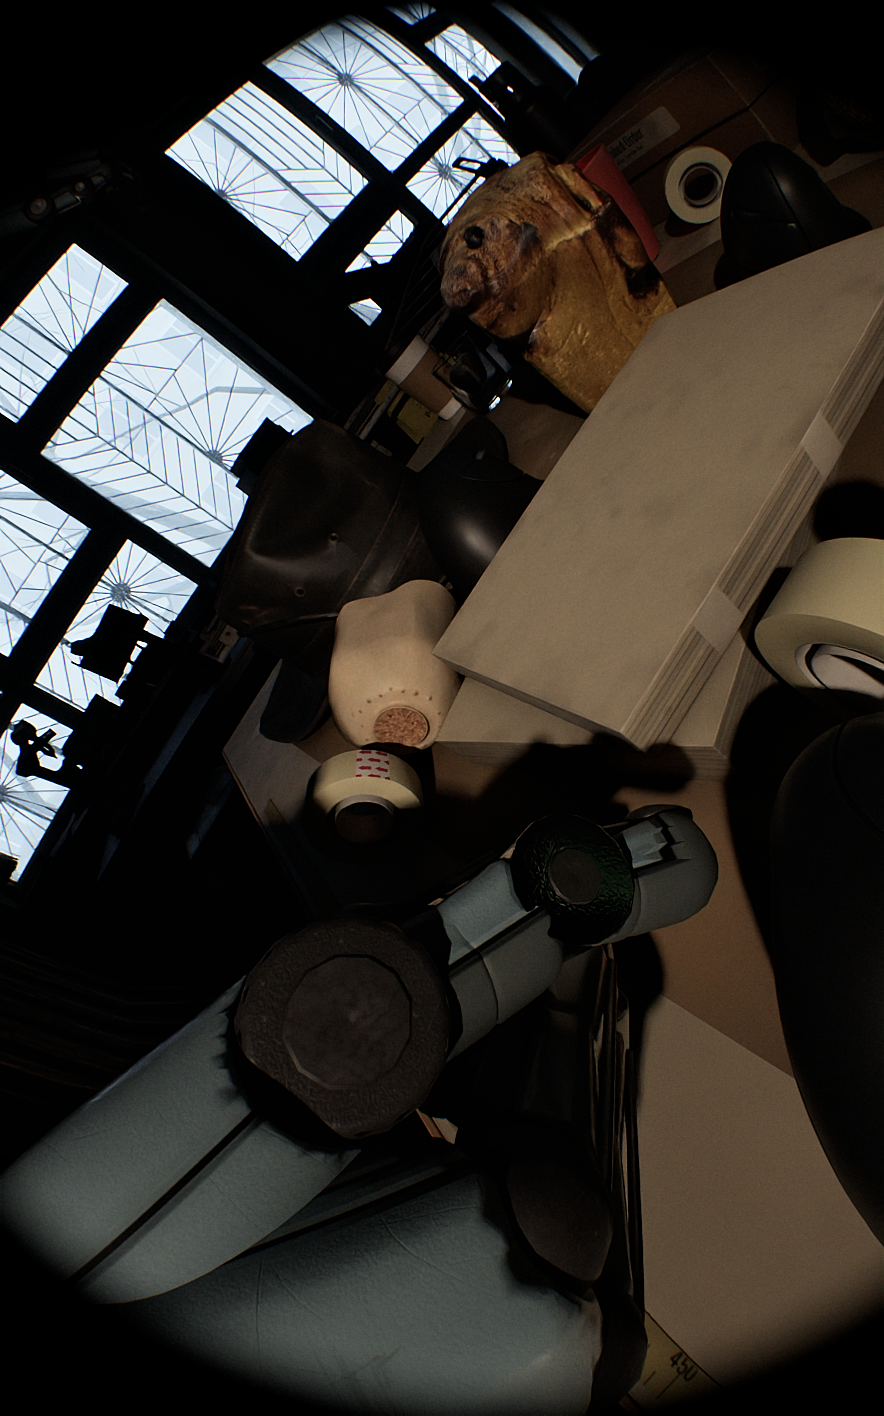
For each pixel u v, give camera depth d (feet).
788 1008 0.256
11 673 10.095
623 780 0.694
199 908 10.054
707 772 0.584
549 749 0.723
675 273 1.439
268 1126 0.175
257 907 4.340
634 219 1.539
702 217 1.448
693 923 0.538
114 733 9.339
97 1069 1.776
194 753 9.118
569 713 0.621
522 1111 0.218
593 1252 0.178
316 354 11.538
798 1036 0.250
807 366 0.605
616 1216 0.249
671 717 0.559
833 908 0.244
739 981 0.480
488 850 0.813
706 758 0.555
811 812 0.273
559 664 0.666
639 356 0.957
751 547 0.555
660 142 1.498
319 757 1.509
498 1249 0.164
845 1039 0.227
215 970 8.143
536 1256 0.171
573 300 1.106
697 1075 0.465
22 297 9.203
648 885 0.288
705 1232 0.395
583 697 0.602
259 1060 0.192
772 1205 0.375
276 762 1.776
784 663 0.480
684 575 0.584
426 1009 0.218
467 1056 0.459
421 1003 0.218
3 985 1.782
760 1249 0.364
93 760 9.236
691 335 0.854
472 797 0.907
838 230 0.835
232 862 4.240
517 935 0.249
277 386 11.686
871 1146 0.220
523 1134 0.205
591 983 0.317
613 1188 0.266
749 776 0.557
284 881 7.895
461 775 0.963
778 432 0.587
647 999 0.534
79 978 2.049
